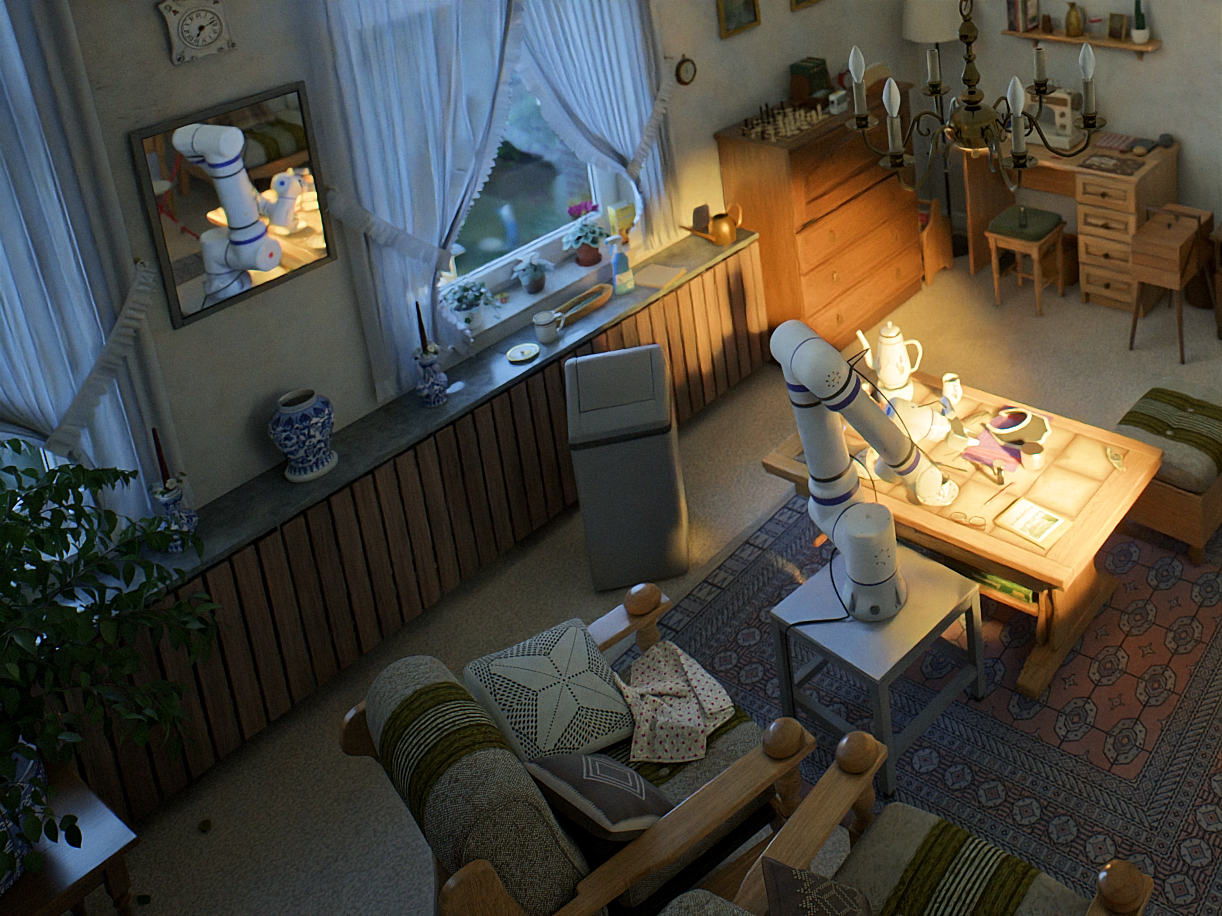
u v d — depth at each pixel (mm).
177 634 3260
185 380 3909
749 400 5672
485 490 4649
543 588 4576
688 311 5350
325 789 3809
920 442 4324
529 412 4688
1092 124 2586
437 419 4364
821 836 2929
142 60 3722
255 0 3979
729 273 5547
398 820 3684
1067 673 4014
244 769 3907
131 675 3606
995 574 3854
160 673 3745
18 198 3450
